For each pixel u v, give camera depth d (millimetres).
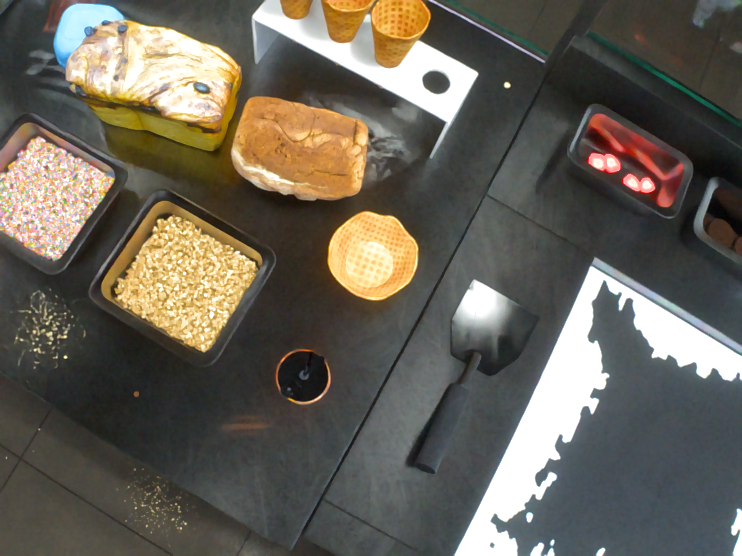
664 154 860
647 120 887
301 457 761
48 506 1519
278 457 758
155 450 744
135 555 1514
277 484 750
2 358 750
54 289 780
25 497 1518
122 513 1537
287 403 776
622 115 907
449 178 876
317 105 884
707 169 905
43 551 1489
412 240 798
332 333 804
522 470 808
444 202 866
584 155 907
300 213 840
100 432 742
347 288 770
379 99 896
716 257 865
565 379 846
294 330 800
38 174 771
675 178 866
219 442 755
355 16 722
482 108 911
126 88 719
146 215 752
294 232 833
